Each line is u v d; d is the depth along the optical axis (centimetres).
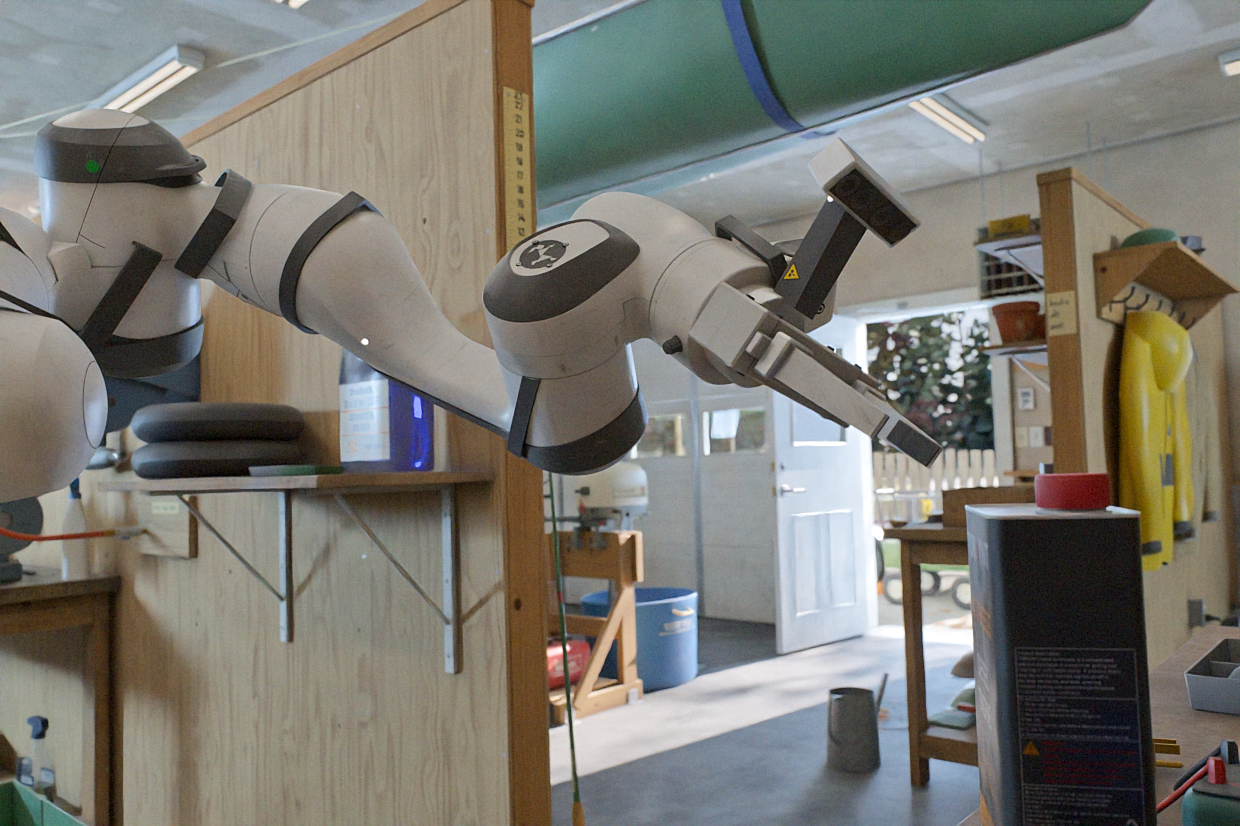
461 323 169.2
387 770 180.8
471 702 165.3
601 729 405.5
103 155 71.1
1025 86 433.3
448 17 173.3
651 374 723.0
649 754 368.4
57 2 331.7
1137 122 485.6
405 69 181.5
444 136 173.4
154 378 225.7
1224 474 466.5
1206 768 52.0
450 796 168.5
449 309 171.4
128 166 72.1
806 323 66.3
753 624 657.3
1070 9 221.0
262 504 213.1
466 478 157.7
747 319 53.8
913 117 468.5
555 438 67.8
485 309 63.7
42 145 71.3
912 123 476.9
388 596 181.7
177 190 75.8
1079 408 288.6
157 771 245.0
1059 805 42.0
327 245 72.4
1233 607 453.7
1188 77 428.9
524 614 163.2
